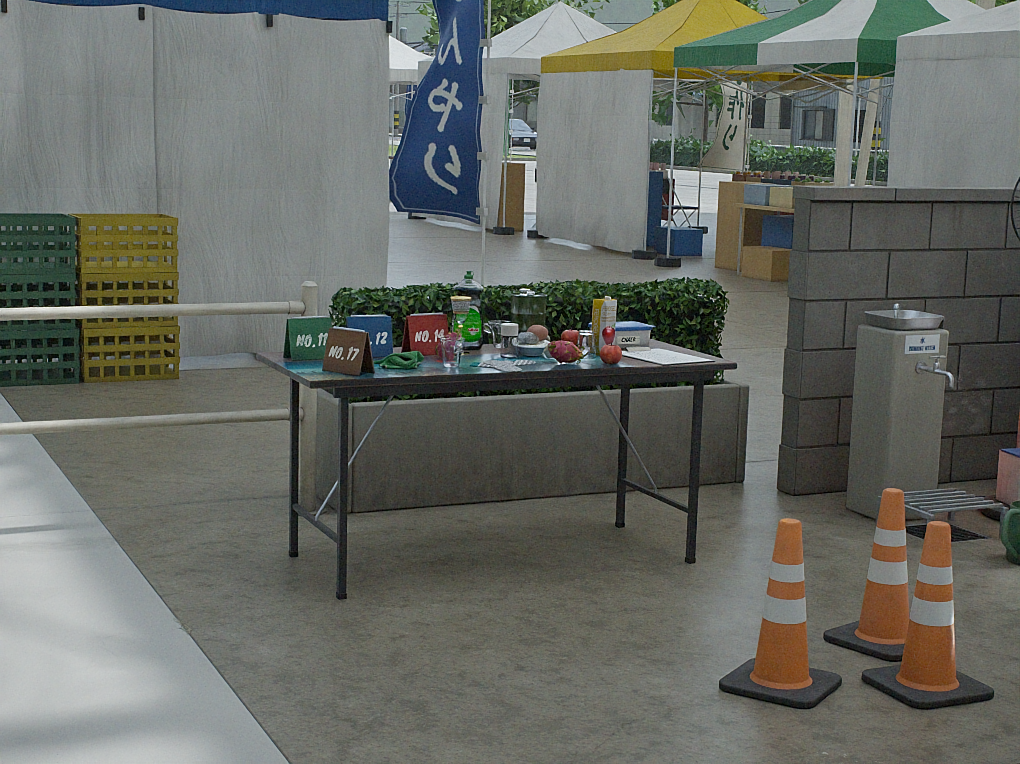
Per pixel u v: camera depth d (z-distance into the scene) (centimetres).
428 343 537.0
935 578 425.3
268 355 527.1
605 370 520.8
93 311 559.7
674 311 657.8
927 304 667.6
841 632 473.5
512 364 518.1
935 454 619.2
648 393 651.2
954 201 665.3
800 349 646.3
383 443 606.6
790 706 417.5
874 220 649.4
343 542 496.1
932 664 426.7
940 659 426.7
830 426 657.2
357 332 492.0
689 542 549.4
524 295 563.4
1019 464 618.1
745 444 674.9
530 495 636.3
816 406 652.6
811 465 656.3
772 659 425.8
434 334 538.5
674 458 661.4
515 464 631.3
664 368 529.9
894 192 649.3
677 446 661.0
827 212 639.4
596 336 544.9
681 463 663.2
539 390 638.9
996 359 687.5
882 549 464.0
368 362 495.0
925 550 427.0
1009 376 692.0
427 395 619.8
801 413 650.1
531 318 558.7
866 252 650.5
